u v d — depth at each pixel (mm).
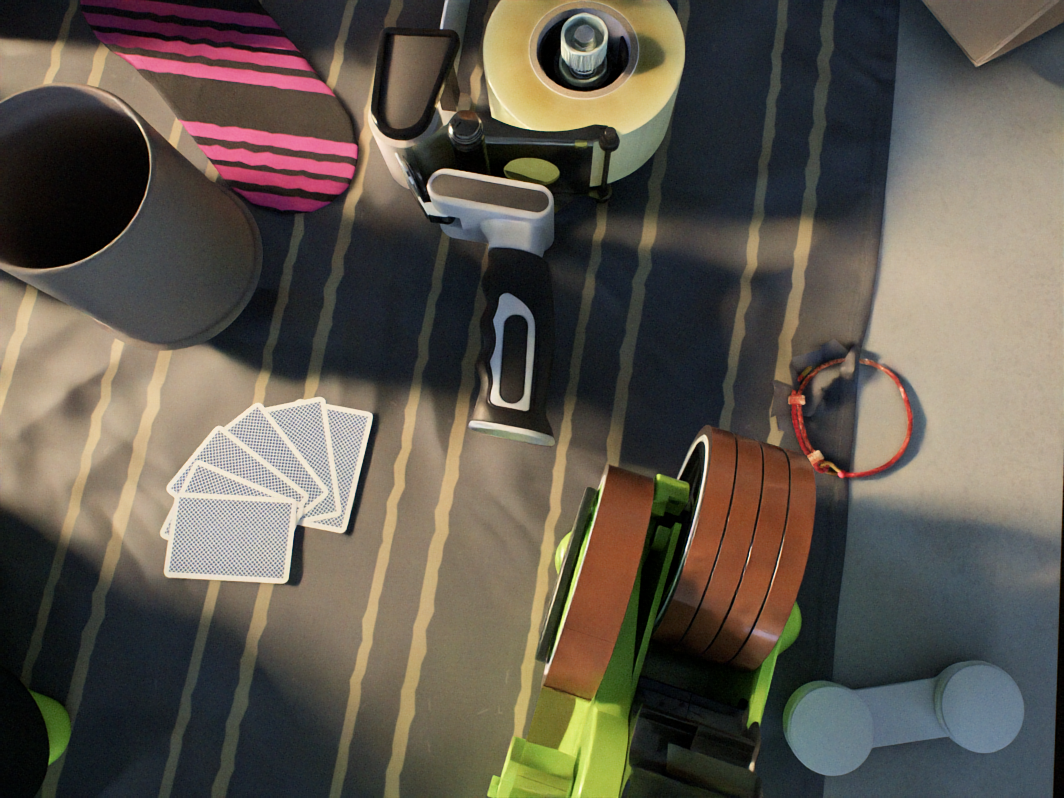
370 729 333
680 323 367
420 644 340
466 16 385
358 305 370
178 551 347
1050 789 327
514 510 351
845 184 380
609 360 363
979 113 388
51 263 317
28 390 363
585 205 379
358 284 372
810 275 371
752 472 261
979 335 365
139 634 342
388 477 354
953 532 348
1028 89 390
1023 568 345
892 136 386
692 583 249
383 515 351
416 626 341
